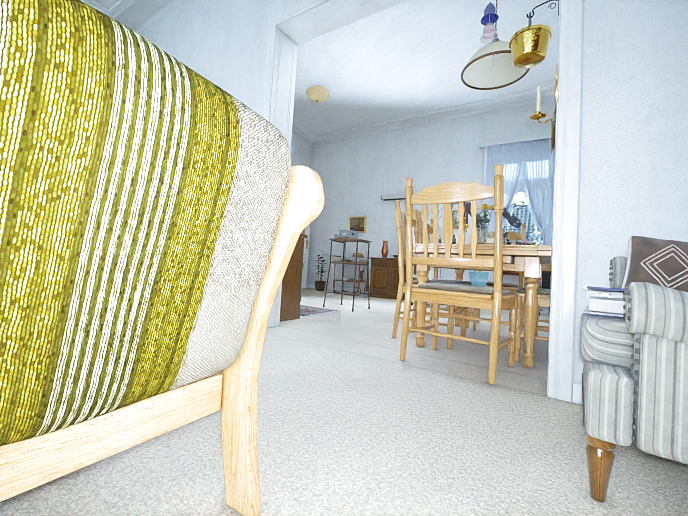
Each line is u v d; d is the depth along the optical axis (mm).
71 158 349
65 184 353
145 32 3985
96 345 434
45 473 471
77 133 346
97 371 447
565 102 1539
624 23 1442
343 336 2558
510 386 1621
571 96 1525
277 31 2701
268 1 2767
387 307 4628
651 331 740
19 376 375
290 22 2638
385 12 3597
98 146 365
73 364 418
